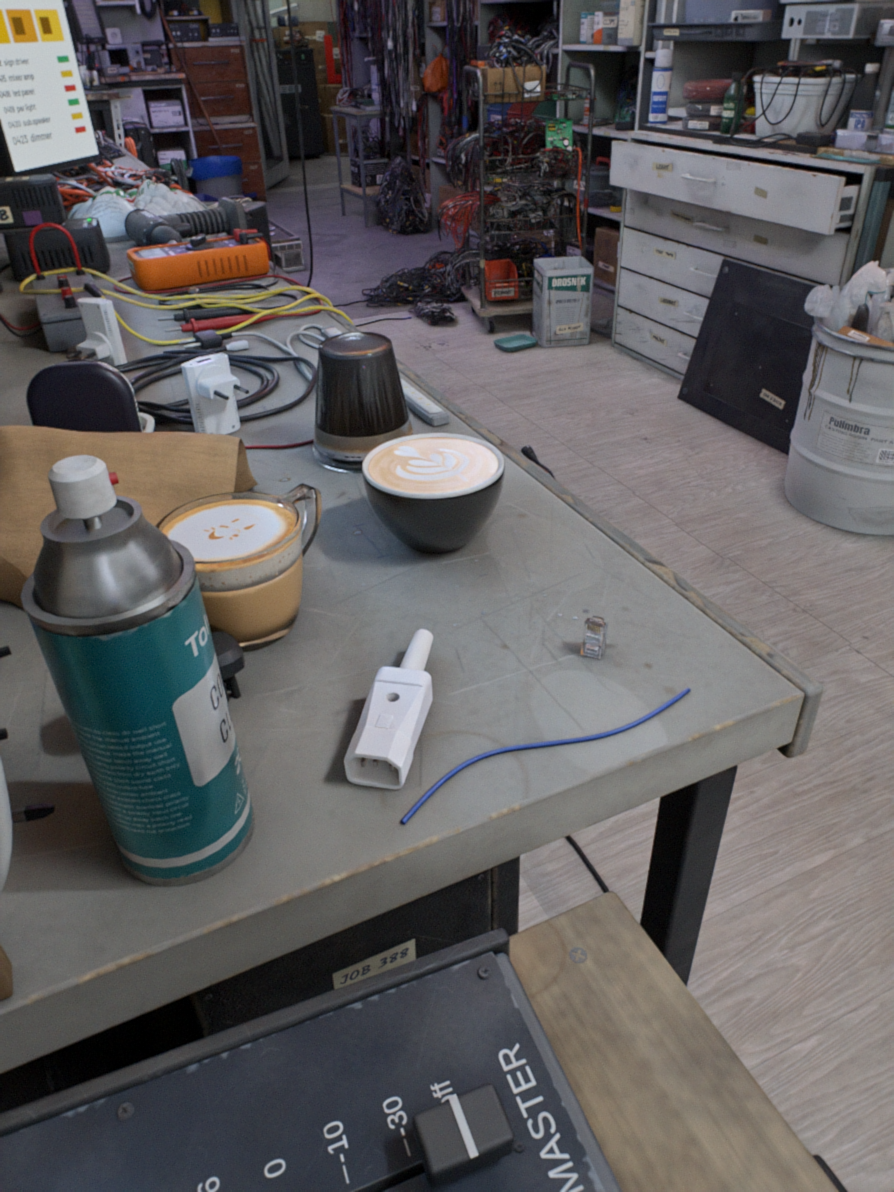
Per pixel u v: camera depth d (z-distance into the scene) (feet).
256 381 2.804
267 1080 0.788
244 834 1.200
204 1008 2.122
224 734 1.106
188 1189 0.716
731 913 4.057
